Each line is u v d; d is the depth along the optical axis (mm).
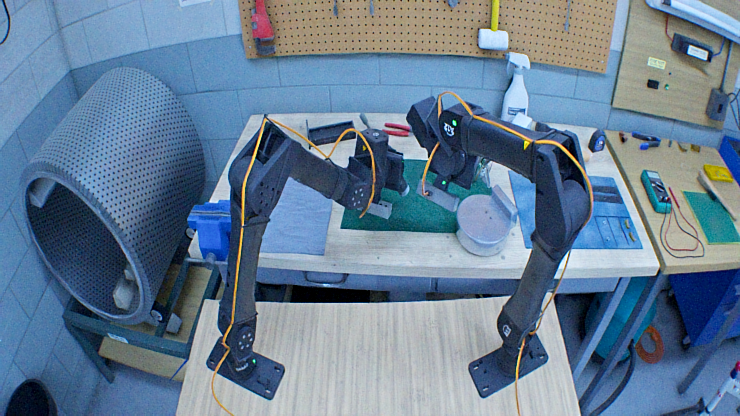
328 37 1366
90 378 1689
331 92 1515
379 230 1128
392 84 1470
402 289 1184
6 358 1086
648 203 1131
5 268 1133
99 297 1447
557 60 1294
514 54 1260
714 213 1061
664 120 1350
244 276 700
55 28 1359
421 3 1260
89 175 1008
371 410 763
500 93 1432
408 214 1159
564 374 766
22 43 1151
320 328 899
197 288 1939
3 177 1122
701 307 1464
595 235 1054
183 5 1342
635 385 1581
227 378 813
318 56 1436
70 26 1383
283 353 858
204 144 1710
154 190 1232
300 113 1574
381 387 796
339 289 1839
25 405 1117
